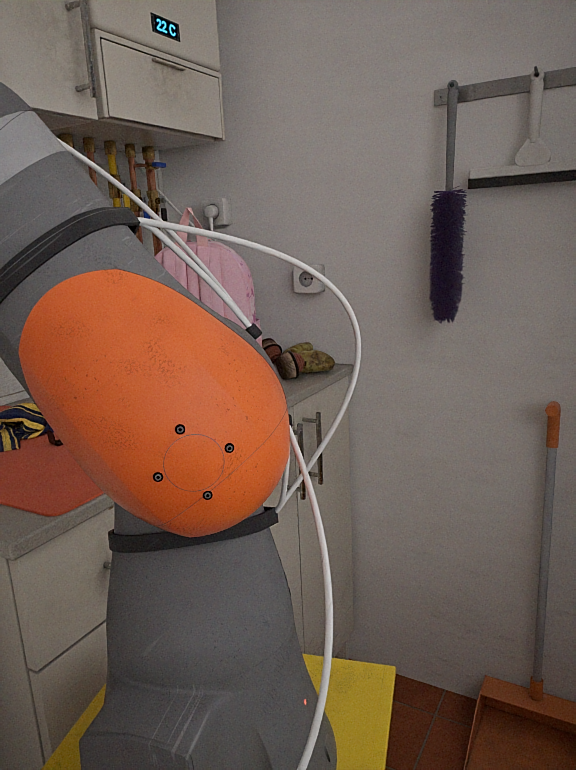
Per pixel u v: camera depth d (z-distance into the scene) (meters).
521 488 1.402
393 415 1.517
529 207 1.252
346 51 1.359
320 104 1.418
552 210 1.232
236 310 0.496
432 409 1.463
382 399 1.522
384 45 1.316
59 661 0.774
